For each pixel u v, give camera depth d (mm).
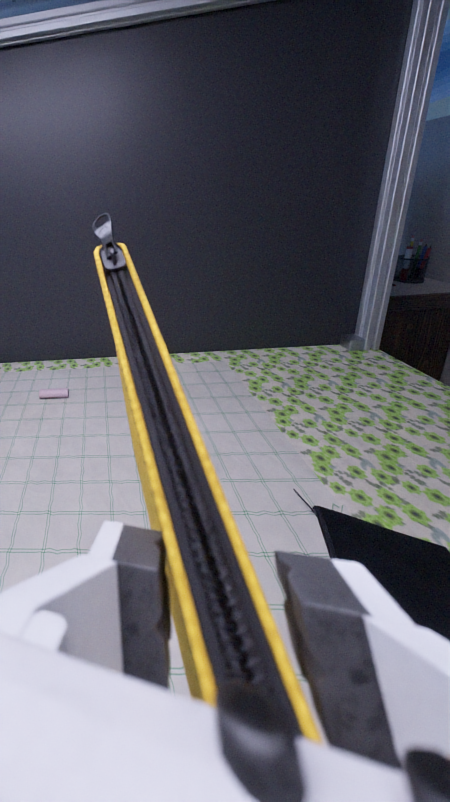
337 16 649
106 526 69
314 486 478
